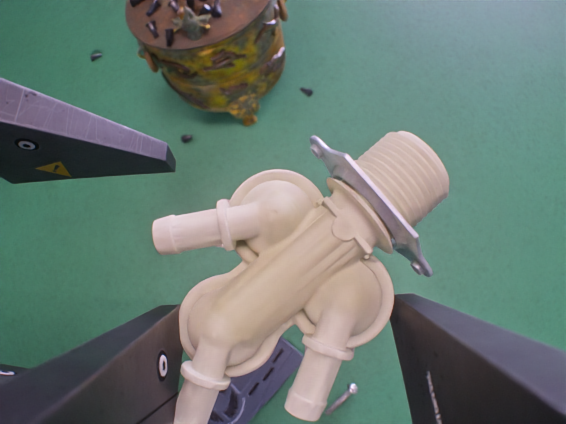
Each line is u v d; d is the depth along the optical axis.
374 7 0.549
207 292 0.118
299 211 0.110
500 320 0.419
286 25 0.556
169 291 0.473
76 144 0.110
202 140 0.521
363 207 0.101
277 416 0.422
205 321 0.105
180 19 0.333
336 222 0.105
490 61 0.506
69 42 0.606
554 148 0.463
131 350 0.077
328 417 0.415
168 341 0.103
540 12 0.521
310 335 0.108
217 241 0.108
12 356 0.473
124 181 0.519
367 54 0.528
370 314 0.107
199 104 0.472
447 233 0.453
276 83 0.531
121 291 0.480
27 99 0.099
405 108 0.500
